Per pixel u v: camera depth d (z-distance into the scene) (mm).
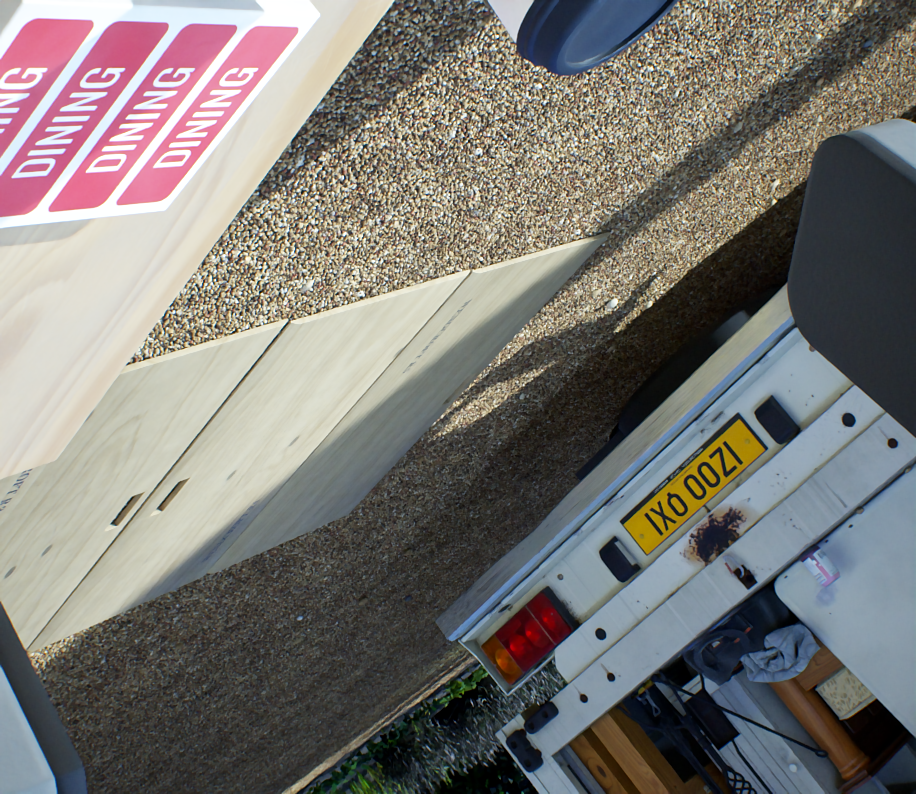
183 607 4756
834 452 4643
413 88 2836
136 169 635
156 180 652
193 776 7274
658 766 5368
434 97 2940
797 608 5110
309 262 3181
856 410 4580
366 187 3063
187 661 5329
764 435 4800
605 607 5181
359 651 7363
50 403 809
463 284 3897
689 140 4147
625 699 5373
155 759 6362
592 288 4748
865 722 5493
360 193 3067
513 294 4212
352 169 2960
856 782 5280
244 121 698
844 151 150
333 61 705
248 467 3969
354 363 3834
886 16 4380
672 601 5019
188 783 7323
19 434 816
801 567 5054
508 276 4054
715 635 5102
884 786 5501
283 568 5145
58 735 95
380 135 2910
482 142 3251
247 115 695
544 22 535
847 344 158
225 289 3028
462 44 2832
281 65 679
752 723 5286
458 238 3642
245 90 639
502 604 5385
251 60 623
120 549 3851
